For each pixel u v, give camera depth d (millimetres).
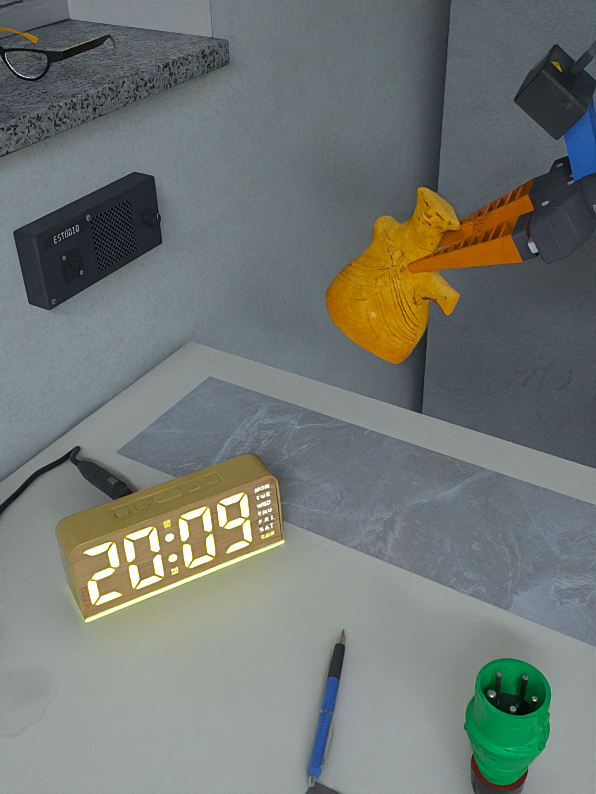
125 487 849
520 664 569
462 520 837
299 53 1187
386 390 1818
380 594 765
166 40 1013
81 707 678
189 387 1034
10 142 786
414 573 784
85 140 897
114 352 1032
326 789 615
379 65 1392
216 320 1198
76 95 841
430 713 667
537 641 720
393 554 803
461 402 1788
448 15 1559
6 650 724
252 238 1218
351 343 1602
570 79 671
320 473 899
